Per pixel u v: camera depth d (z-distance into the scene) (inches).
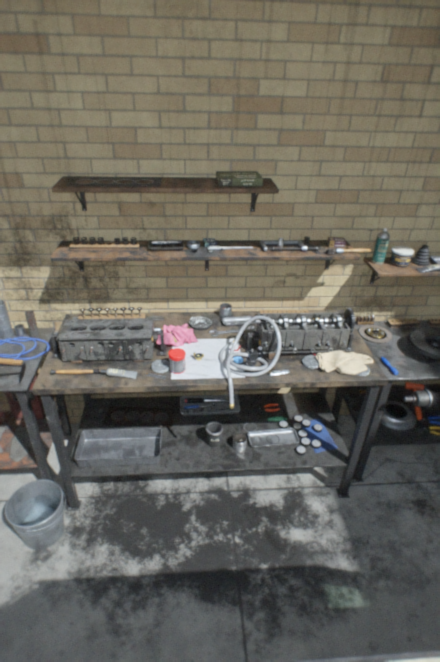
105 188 72.90
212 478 99.32
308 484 98.57
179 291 93.84
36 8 65.60
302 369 78.81
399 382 113.11
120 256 79.63
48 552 83.58
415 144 80.52
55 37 67.74
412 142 80.28
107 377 75.45
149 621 73.80
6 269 88.24
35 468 100.43
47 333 92.47
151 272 90.92
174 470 88.53
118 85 71.92
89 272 89.91
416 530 89.47
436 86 75.41
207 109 74.85
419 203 86.84
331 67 72.70
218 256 80.79
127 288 92.55
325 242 88.44
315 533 88.37
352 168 82.11
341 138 79.02
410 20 69.84
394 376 82.78
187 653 69.95
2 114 73.01
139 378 75.44
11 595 76.75
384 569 82.40
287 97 74.71
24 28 66.83
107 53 69.38
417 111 77.41
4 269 88.20
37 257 87.31
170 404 105.31
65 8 65.85
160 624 73.45
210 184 76.53
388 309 100.31
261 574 81.04
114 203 82.52
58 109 73.21
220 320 92.81
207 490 96.53
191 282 92.86
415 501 95.41
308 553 84.73
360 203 85.97
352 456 88.93
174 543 85.80
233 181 75.47
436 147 81.08
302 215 86.48
